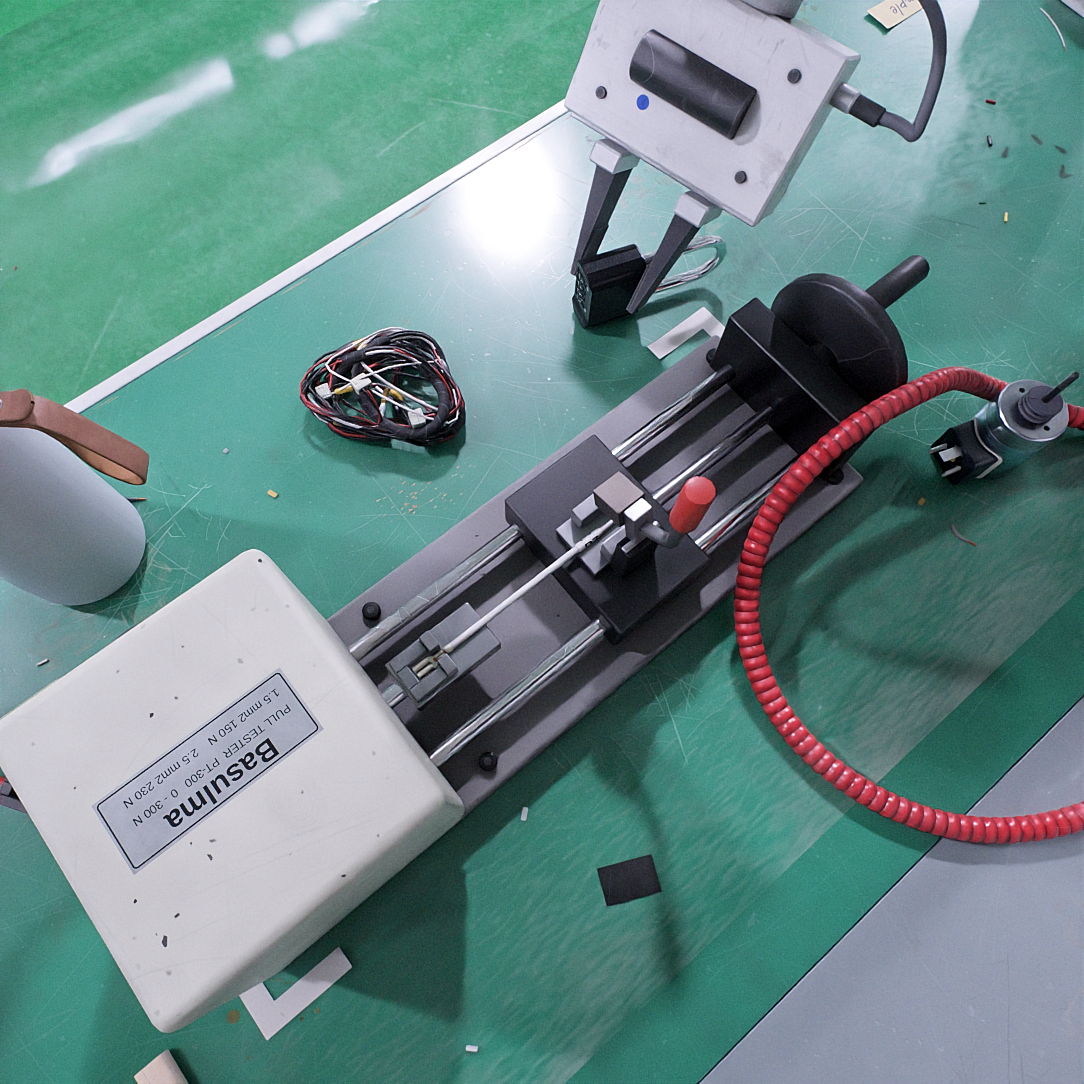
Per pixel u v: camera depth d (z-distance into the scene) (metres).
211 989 0.280
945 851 0.441
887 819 0.445
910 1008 0.416
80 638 0.468
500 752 0.431
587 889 0.430
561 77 1.673
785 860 0.437
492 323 0.543
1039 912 0.432
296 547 0.489
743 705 0.463
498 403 0.523
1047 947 0.427
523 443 0.514
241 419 0.516
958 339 0.546
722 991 0.416
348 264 0.556
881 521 0.502
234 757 0.303
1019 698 0.468
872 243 0.570
